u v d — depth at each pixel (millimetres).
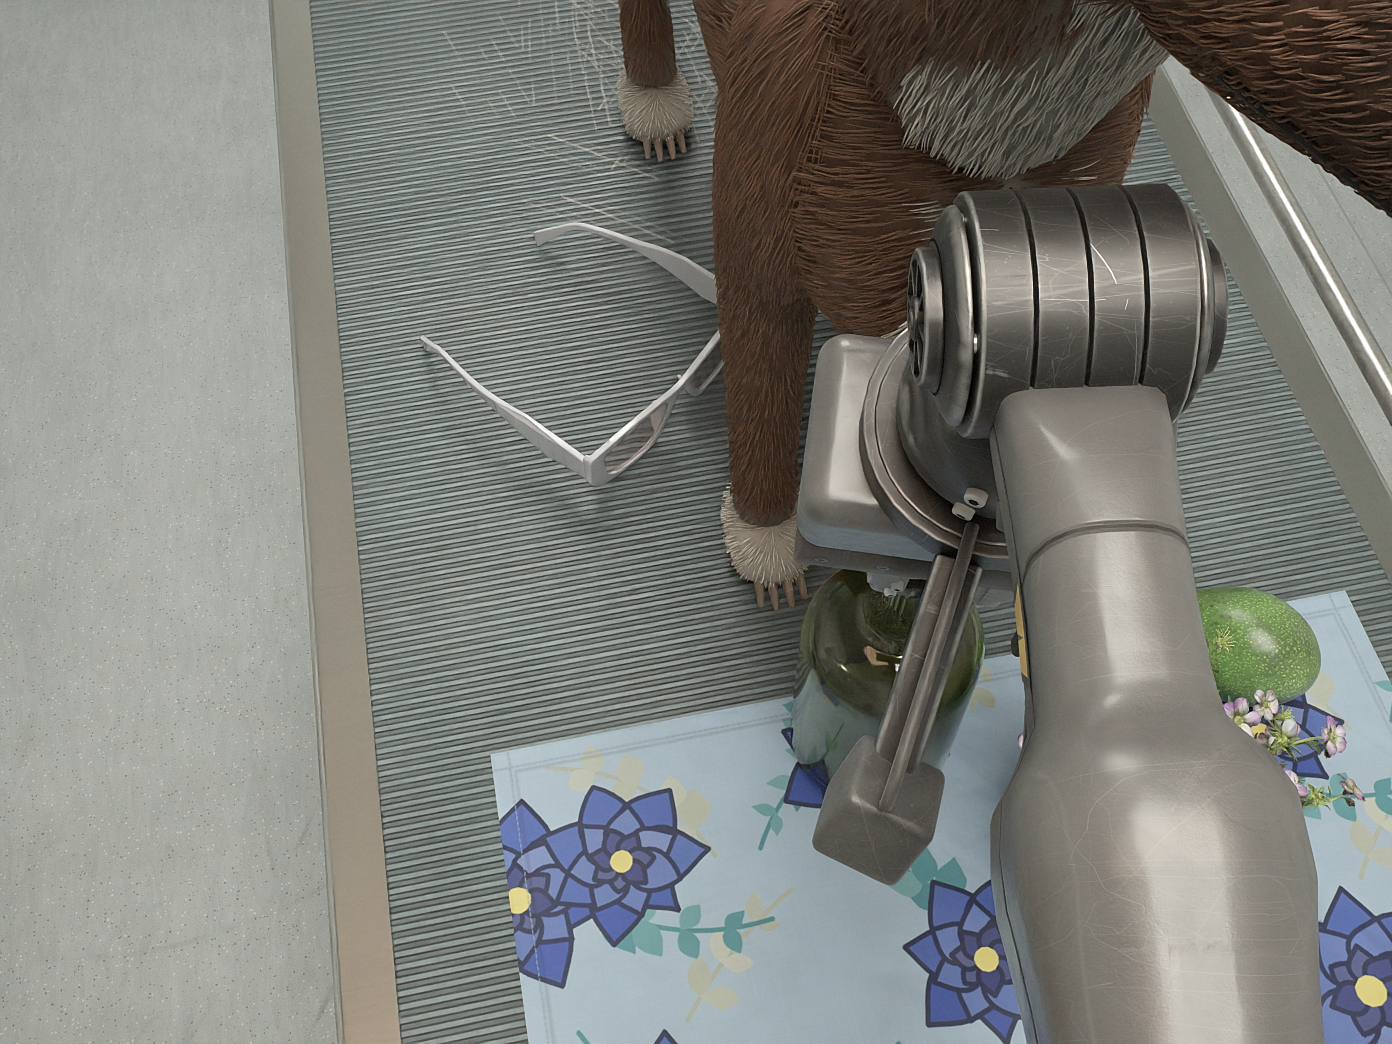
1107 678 234
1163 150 902
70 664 1665
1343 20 232
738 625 732
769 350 601
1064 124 385
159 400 1860
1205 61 263
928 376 279
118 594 1712
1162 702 230
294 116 932
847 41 426
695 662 722
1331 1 234
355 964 650
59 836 1557
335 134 918
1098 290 259
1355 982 636
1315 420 799
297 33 974
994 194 273
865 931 650
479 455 788
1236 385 807
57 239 2007
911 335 287
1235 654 663
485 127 920
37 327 1925
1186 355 262
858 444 360
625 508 769
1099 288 259
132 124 2123
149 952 1491
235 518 1766
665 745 698
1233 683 668
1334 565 746
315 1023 1452
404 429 798
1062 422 258
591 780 689
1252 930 208
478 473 782
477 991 639
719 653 724
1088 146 443
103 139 2108
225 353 1899
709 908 656
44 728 1623
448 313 840
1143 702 230
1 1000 1468
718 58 530
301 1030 1449
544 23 970
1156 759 218
